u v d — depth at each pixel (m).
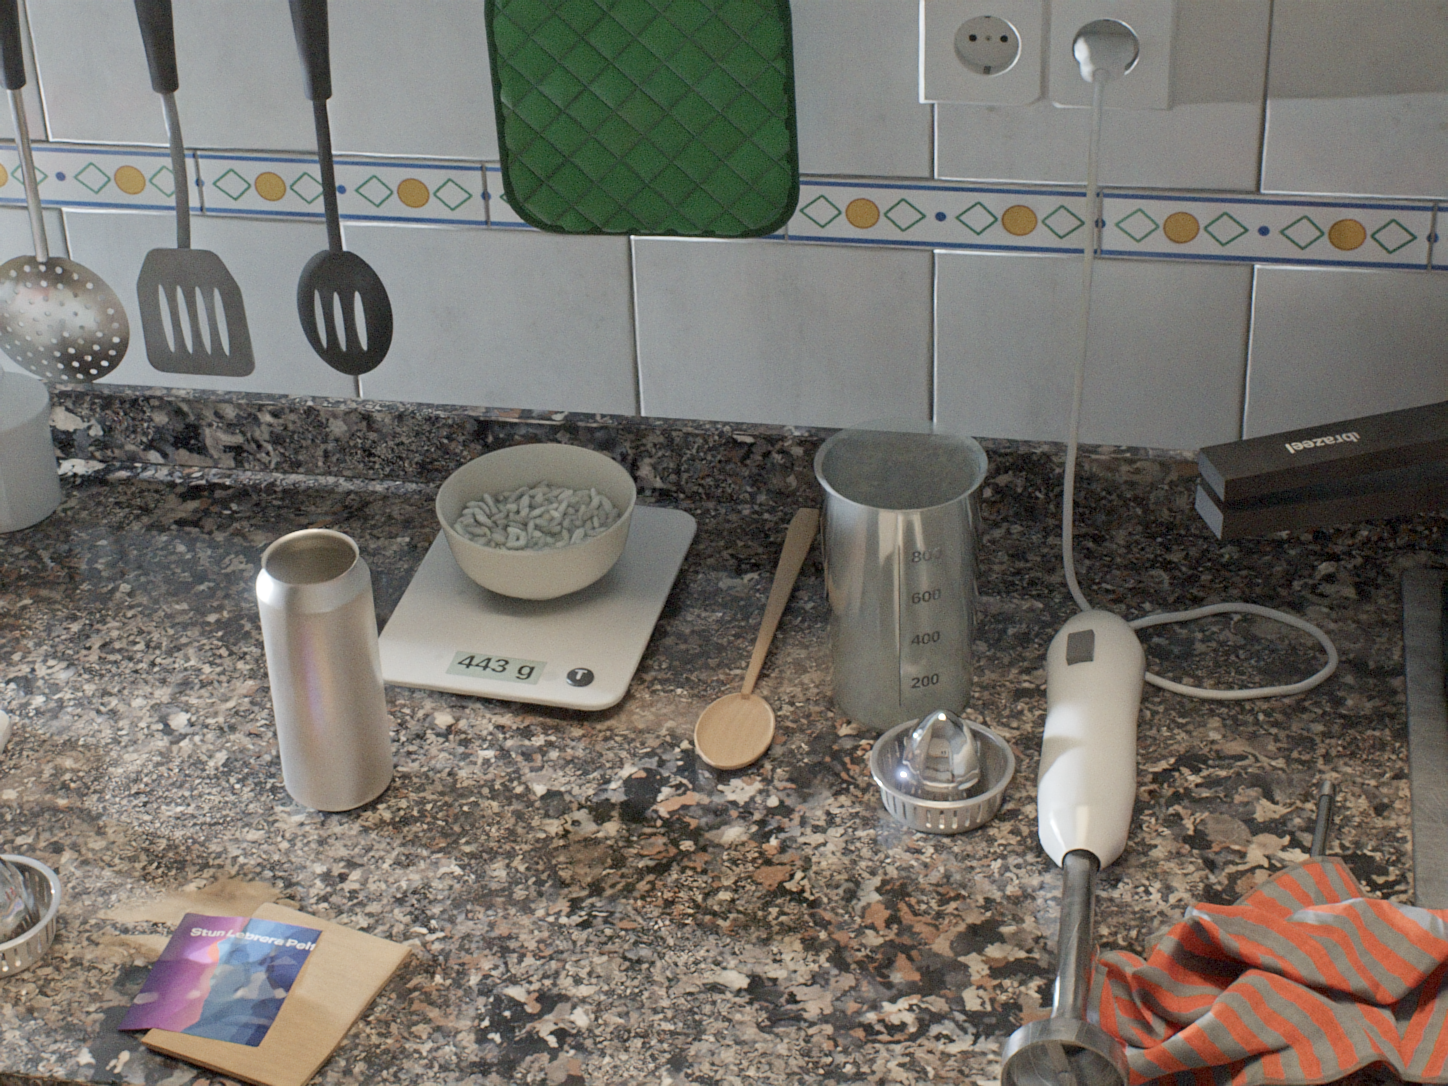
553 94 1.798
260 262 1.986
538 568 1.828
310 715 1.693
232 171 1.950
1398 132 1.759
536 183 1.834
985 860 1.667
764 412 1.962
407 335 1.991
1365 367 1.847
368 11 1.865
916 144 1.832
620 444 1.986
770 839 1.694
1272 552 1.906
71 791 1.773
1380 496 1.599
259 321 2.012
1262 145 1.784
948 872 1.660
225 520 2.017
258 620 1.913
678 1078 1.536
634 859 1.687
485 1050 1.563
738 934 1.627
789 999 1.581
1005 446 1.924
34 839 1.737
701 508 1.992
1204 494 1.603
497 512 1.905
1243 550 1.910
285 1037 1.575
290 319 2.005
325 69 1.822
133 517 2.028
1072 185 1.827
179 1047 1.569
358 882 1.685
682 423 1.973
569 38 1.776
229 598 1.936
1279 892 1.604
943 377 1.918
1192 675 1.801
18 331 1.976
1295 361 1.856
